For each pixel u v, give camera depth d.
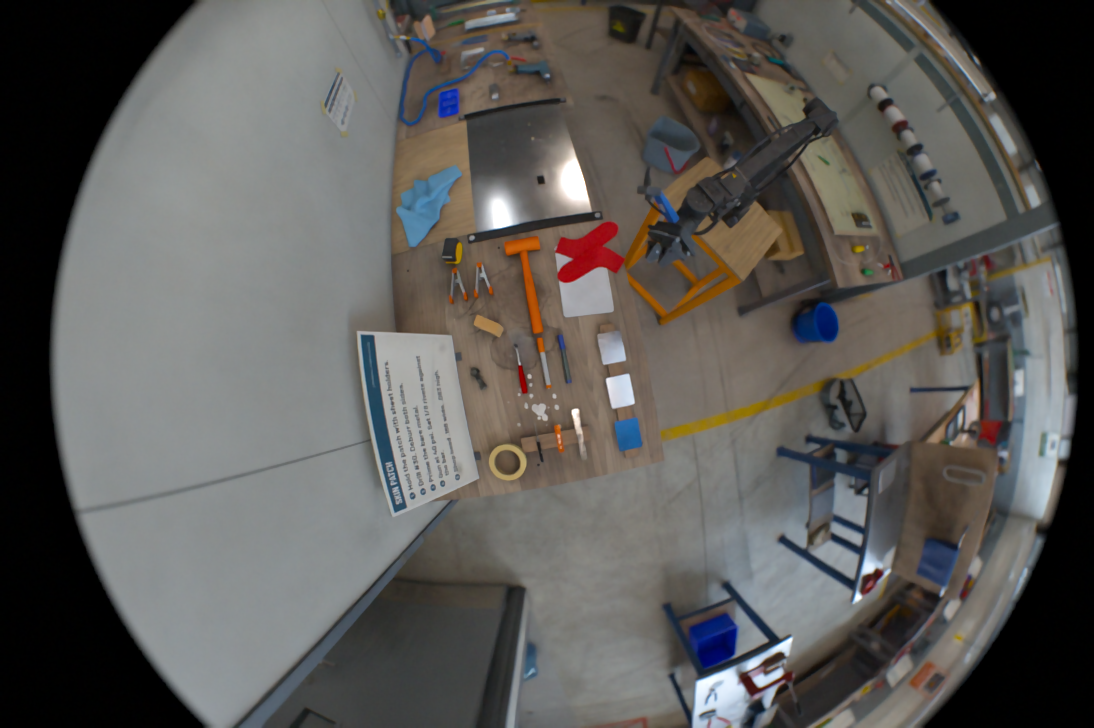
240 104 0.205
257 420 0.326
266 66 0.219
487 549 1.717
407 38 0.728
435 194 0.928
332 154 0.558
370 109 0.729
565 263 0.938
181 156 0.124
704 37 1.088
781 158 0.627
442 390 0.829
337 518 0.455
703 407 1.816
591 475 0.892
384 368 0.674
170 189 0.126
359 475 0.574
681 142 1.845
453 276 0.911
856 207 0.990
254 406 0.325
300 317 0.472
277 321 0.404
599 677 1.629
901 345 1.905
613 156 1.939
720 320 1.861
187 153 0.134
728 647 1.399
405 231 0.927
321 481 0.446
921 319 1.944
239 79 0.168
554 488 1.760
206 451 0.210
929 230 0.722
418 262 0.931
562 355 0.905
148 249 0.113
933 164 0.524
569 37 2.075
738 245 0.950
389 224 0.928
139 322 0.112
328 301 0.573
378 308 0.814
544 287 0.932
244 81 0.184
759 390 1.832
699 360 1.838
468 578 1.694
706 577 1.726
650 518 1.756
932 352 1.922
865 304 1.917
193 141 0.136
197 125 0.129
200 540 0.148
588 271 0.934
